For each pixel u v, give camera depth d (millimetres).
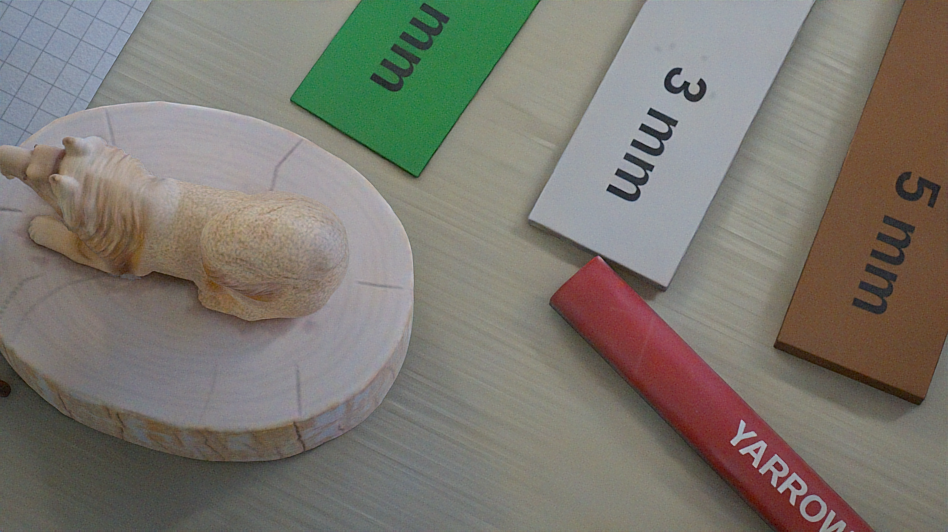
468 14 479
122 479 441
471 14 479
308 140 443
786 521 440
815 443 452
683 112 472
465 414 450
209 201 419
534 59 477
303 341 429
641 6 483
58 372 424
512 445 448
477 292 459
